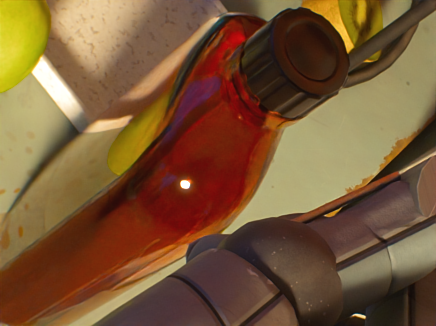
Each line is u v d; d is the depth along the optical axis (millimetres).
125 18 613
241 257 223
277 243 225
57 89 568
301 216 240
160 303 212
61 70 582
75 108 568
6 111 563
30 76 576
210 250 227
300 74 384
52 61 581
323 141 667
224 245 230
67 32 591
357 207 243
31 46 519
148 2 625
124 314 212
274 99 389
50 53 582
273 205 633
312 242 228
